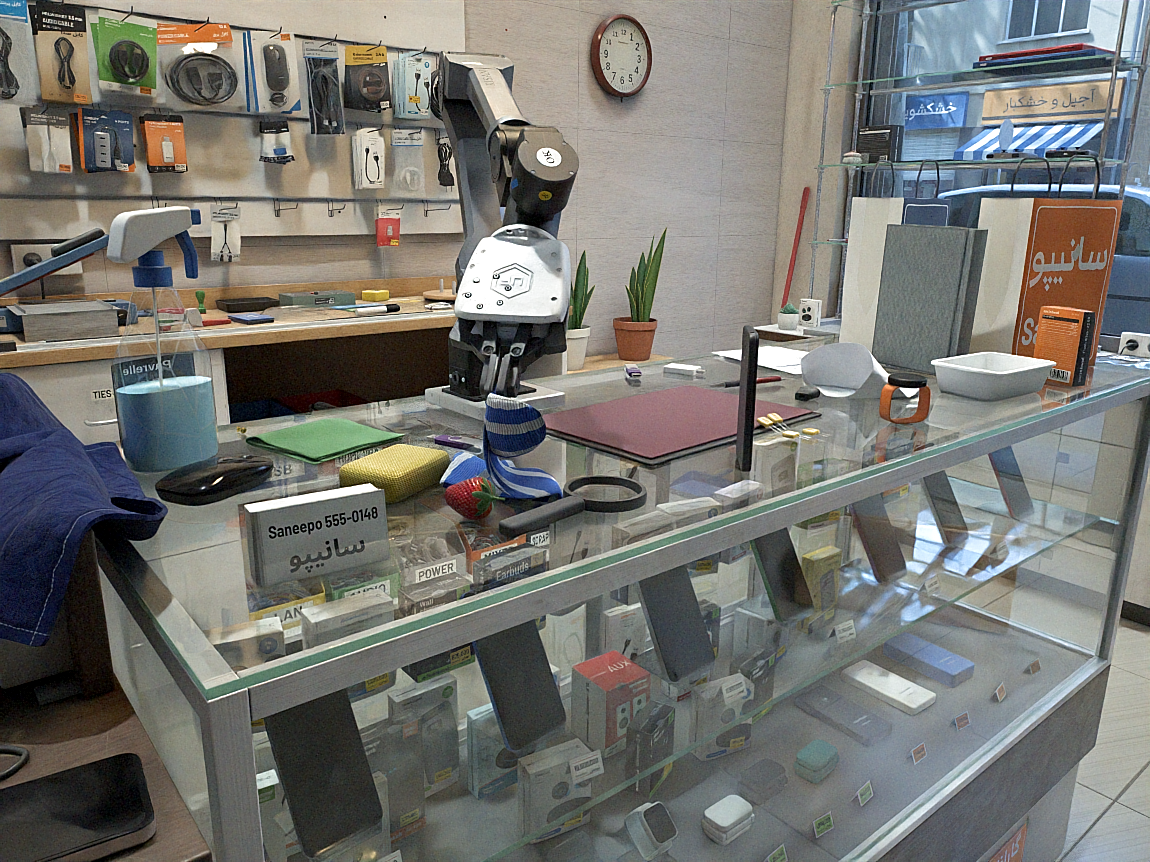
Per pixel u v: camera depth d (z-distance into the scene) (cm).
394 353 277.6
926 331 132.2
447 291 268.7
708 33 338.2
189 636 52.8
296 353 256.7
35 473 57.2
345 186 253.7
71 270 212.5
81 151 205.3
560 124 302.0
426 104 254.2
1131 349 290.9
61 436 64.1
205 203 230.0
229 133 230.2
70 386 176.7
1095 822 173.0
